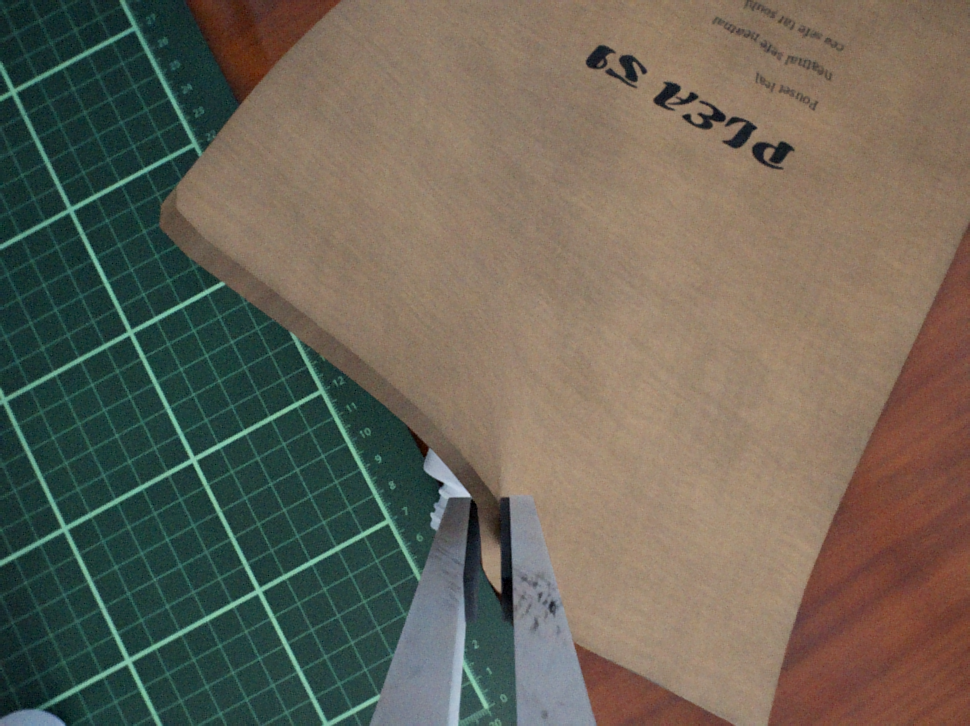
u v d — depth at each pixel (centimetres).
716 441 20.1
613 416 18.4
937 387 21.8
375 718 7.3
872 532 21.5
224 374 21.8
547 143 20.1
